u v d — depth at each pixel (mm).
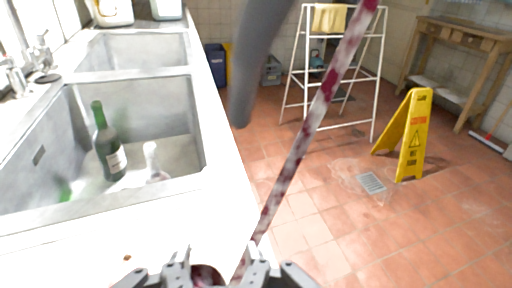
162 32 1301
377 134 2513
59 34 1015
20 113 608
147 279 141
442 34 2659
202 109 686
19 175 517
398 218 1674
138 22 1452
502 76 2461
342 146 2299
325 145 2292
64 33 1060
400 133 2129
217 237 381
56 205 402
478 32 2335
